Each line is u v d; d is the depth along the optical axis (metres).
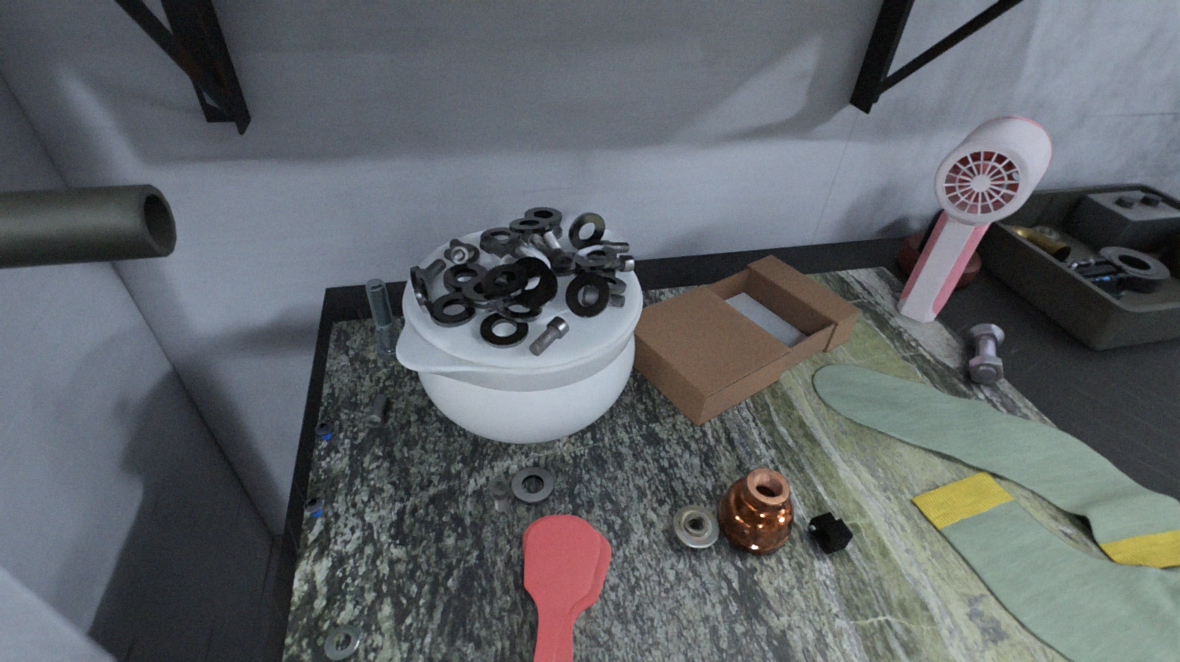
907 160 0.615
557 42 0.456
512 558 0.335
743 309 0.522
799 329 0.503
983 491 0.388
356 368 0.444
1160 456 0.428
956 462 0.409
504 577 0.326
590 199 0.553
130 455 0.475
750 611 0.320
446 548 0.337
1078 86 0.606
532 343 0.317
